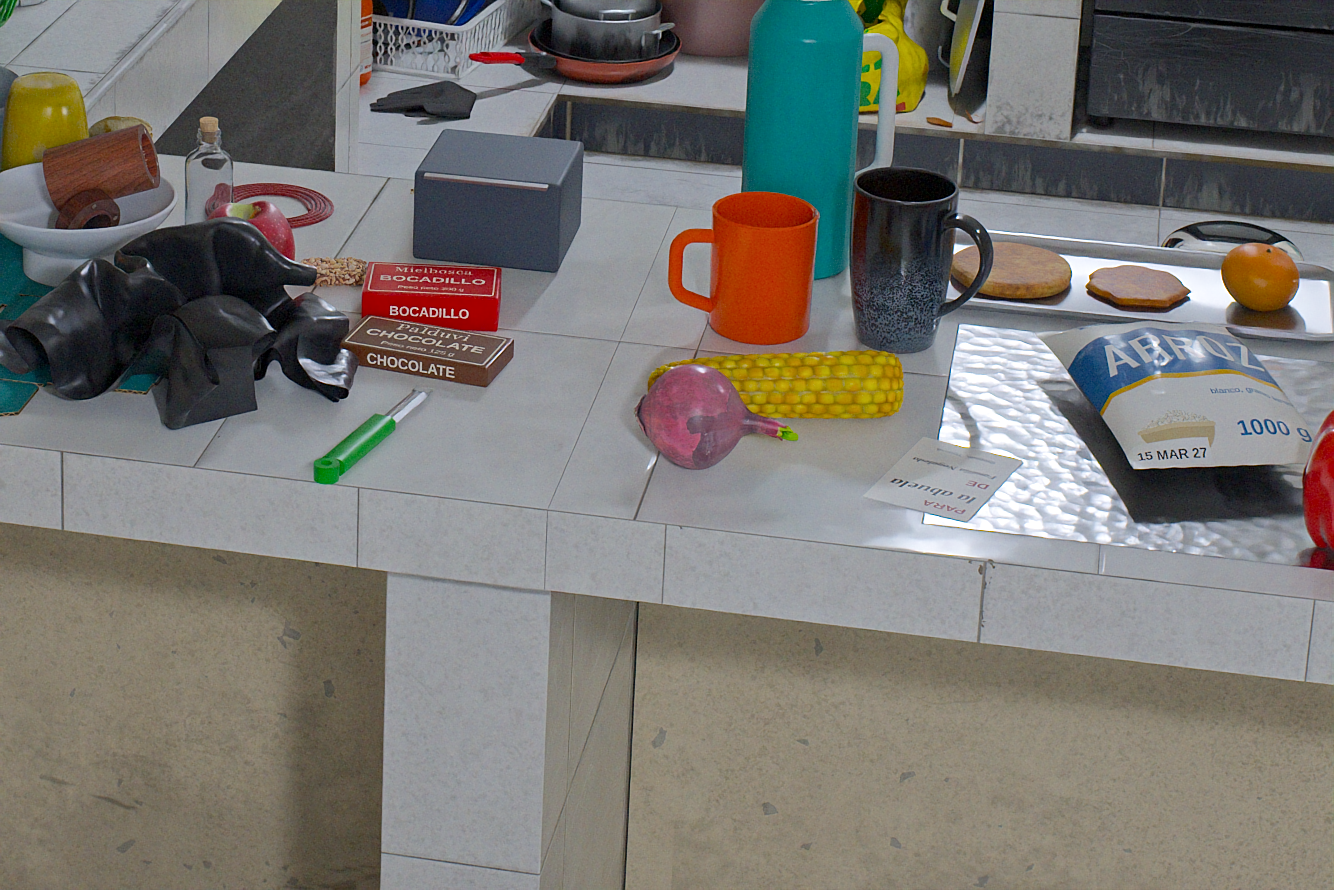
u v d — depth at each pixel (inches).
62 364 94.64
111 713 116.42
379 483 90.83
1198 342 95.74
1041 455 93.52
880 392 94.77
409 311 100.96
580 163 108.22
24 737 117.48
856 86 104.49
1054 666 108.20
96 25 128.71
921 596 87.90
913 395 97.28
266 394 96.25
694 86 225.16
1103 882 109.99
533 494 90.42
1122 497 91.05
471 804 94.41
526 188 104.61
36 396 95.70
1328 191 213.51
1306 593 85.84
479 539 90.23
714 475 91.83
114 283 96.24
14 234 101.76
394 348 98.06
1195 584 86.21
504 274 105.47
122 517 92.43
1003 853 110.48
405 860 95.39
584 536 89.53
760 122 104.56
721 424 90.89
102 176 104.16
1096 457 93.46
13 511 93.14
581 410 95.73
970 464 92.77
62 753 117.32
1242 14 213.11
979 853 110.67
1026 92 215.97
